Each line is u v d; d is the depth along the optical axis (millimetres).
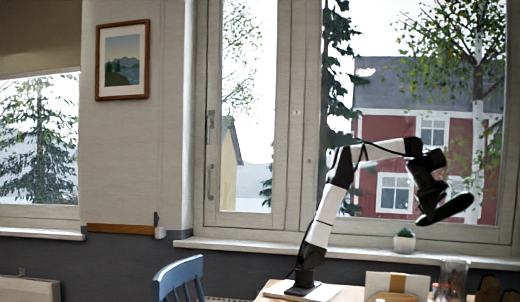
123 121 1864
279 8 1742
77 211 2182
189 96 1834
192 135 1910
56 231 2101
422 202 1294
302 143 1810
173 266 1301
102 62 1837
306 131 1800
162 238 1901
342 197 1346
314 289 1413
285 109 1810
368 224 1789
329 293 1379
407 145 1309
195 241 1848
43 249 2094
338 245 1825
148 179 1875
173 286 1312
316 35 1720
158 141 1750
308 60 1747
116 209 1943
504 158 1590
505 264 1488
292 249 1716
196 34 1857
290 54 1769
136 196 1904
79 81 1896
